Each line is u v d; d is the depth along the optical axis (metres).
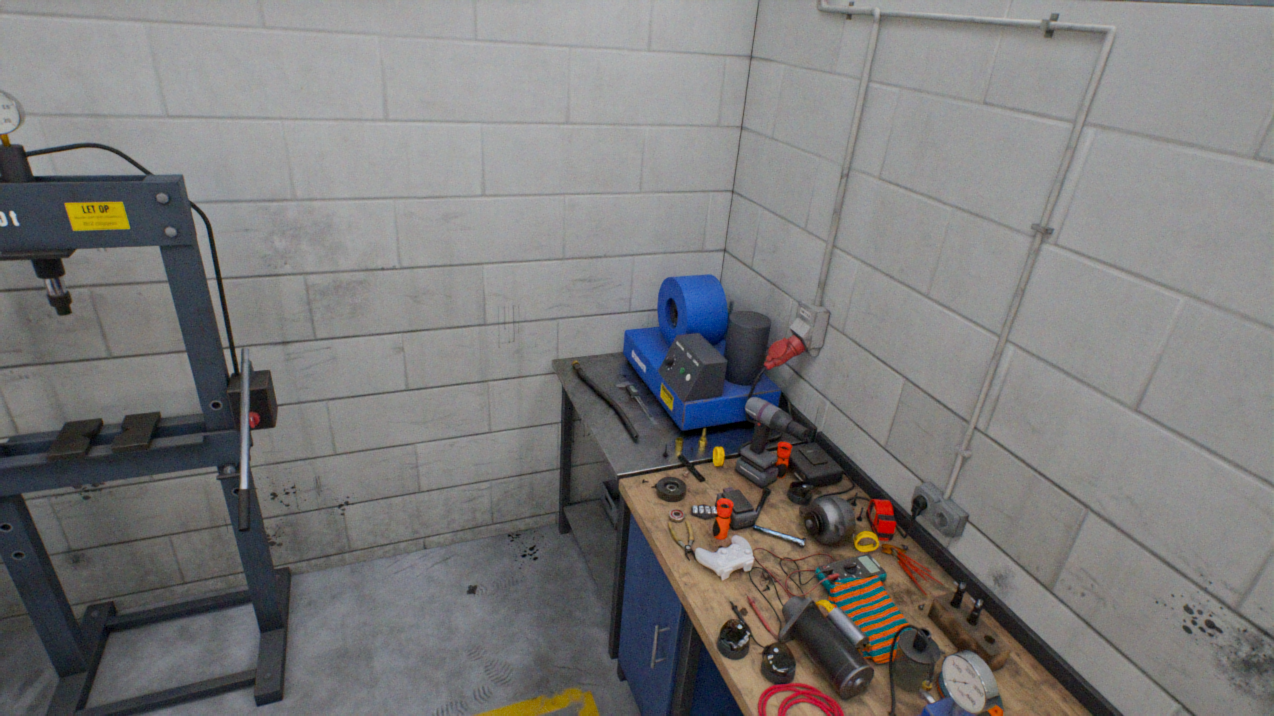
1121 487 1.435
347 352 2.506
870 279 2.082
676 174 2.664
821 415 2.392
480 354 2.708
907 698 1.532
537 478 3.097
